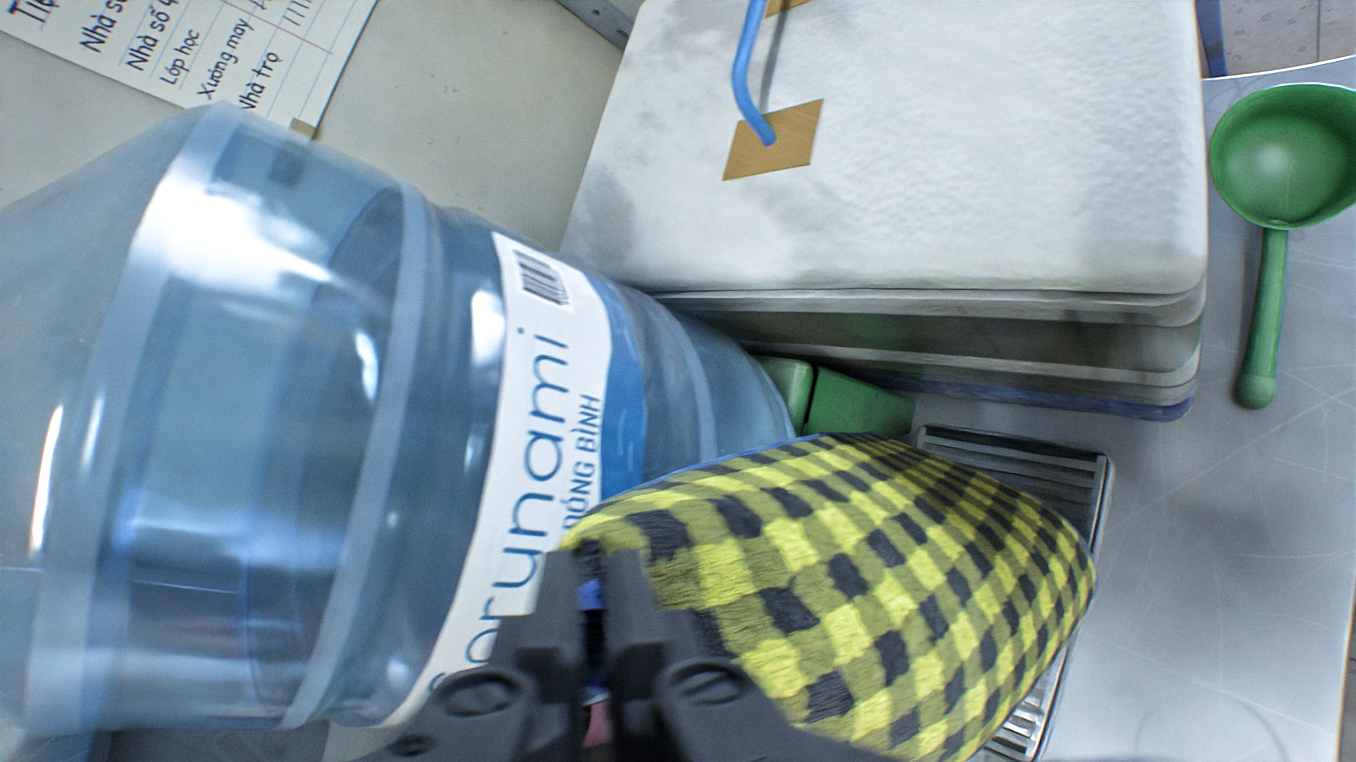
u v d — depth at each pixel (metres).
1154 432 0.337
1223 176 0.313
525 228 0.535
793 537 0.147
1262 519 0.277
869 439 0.303
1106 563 0.339
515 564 0.200
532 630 0.070
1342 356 0.262
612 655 0.069
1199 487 0.308
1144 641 0.308
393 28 0.426
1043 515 0.272
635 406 0.246
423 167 0.462
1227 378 0.309
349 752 0.453
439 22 0.452
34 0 0.261
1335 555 0.246
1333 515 0.250
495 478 0.193
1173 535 0.313
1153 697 0.294
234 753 0.383
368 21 0.411
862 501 0.188
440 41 0.455
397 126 0.442
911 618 0.157
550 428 0.211
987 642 0.180
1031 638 0.208
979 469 0.414
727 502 0.141
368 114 0.425
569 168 0.560
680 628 0.088
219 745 0.375
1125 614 0.321
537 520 0.204
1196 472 0.312
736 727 0.054
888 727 0.145
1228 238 0.322
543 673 0.066
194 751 0.361
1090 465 0.344
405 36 0.434
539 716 0.064
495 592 0.197
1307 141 0.277
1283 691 0.247
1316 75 0.294
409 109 0.447
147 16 0.300
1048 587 0.229
